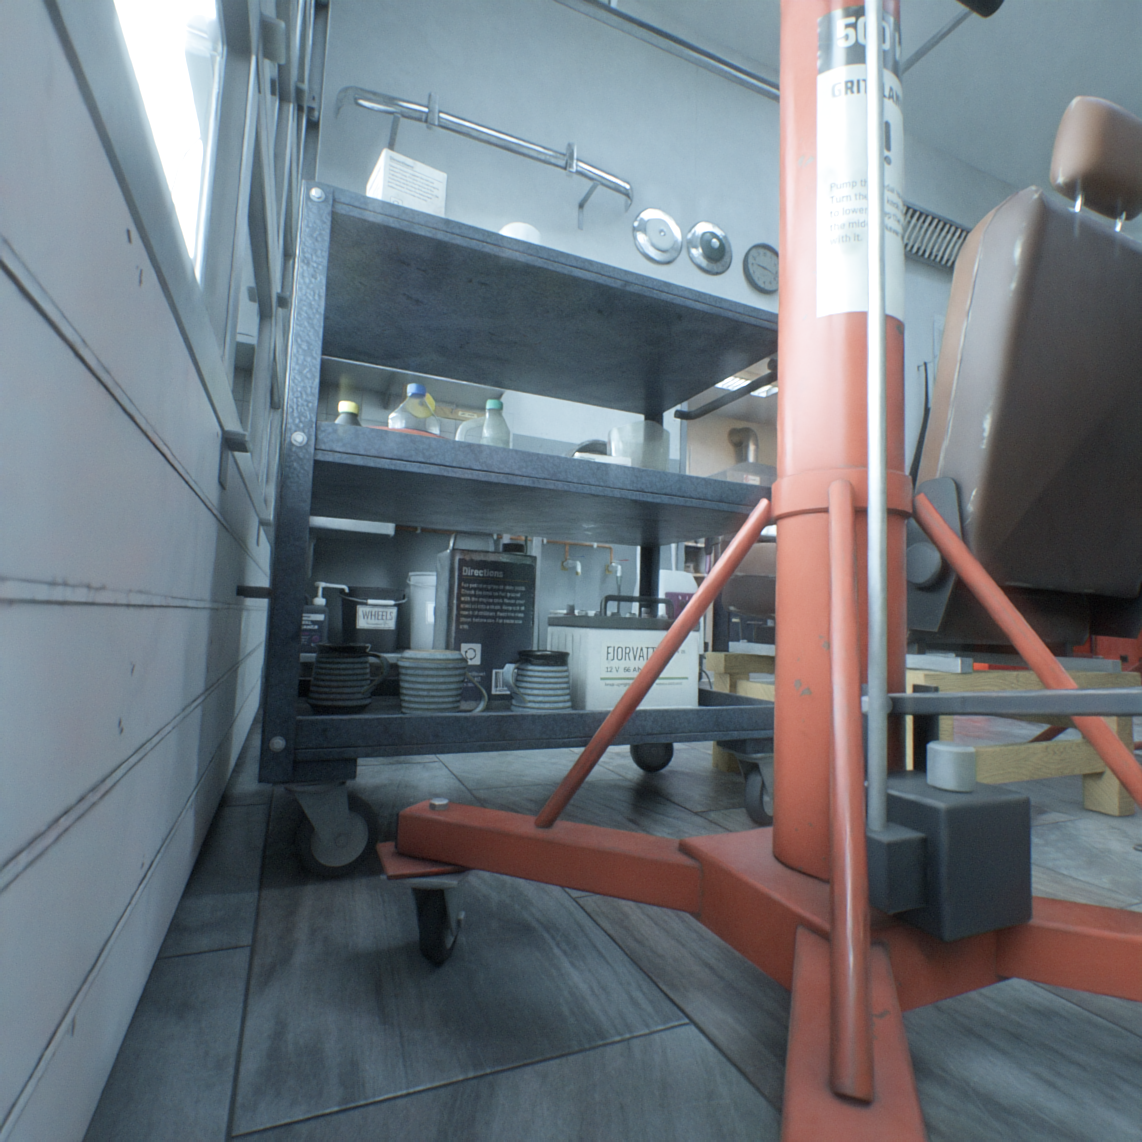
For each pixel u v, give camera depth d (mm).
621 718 529
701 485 988
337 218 804
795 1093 242
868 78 405
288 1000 531
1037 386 977
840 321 454
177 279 441
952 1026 527
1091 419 1041
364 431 789
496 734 835
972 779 379
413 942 635
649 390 1360
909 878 352
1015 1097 447
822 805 433
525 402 3328
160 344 407
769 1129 412
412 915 692
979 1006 557
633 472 940
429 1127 404
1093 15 3937
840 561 392
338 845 771
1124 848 996
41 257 224
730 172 3971
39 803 258
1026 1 3846
